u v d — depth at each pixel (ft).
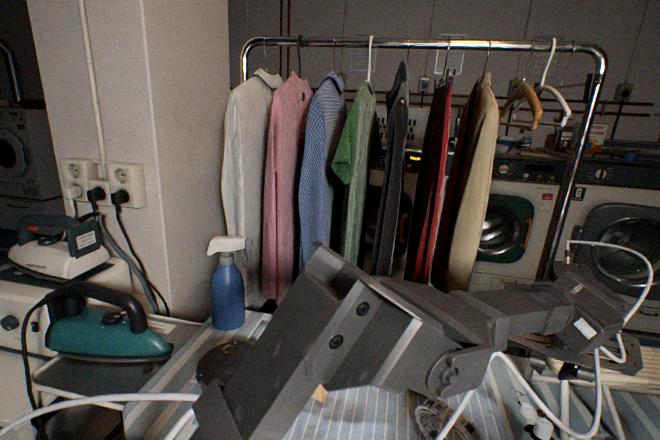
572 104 9.416
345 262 0.731
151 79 2.999
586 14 8.795
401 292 0.859
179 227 3.638
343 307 0.571
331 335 0.568
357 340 0.598
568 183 3.137
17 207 11.255
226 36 4.112
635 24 8.652
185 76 3.448
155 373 2.325
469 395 0.848
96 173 3.334
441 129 2.806
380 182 8.035
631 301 7.463
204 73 3.760
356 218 3.359
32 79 12.652
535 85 3.388
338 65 10.356
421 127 8.420
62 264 2.670
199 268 4.118
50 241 2.825
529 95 2.670
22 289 2.642
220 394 0.644
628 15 8.630
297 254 3.944
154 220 3.384
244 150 3.121
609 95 9.186
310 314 0.609
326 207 3.619
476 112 2.936
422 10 9.506
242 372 0.657
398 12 9.637
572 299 1.061
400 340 0.545
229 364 2.020
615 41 8.831
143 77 2.980
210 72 3.870
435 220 2.818
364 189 3.788
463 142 3.363
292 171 3.423
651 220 6.553
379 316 0.592
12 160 10.772
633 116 9.210
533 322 0.953
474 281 8.255
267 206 2.981
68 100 3.196
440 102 3.081
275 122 2.864
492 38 9.358
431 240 2.870
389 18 9.725
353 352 0.592
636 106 9.134
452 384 0.636
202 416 0.637
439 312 0.771
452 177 3.797
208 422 0.622
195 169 3.802
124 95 3.065
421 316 0.545
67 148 3.351
